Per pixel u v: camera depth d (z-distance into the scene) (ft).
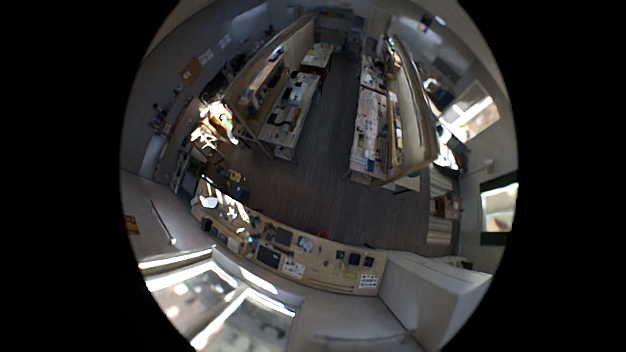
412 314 1.913
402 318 2.156
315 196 8.113
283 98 6.526
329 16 9.157
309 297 3.526
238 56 8.893
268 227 4.829
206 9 3.216
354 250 4.777
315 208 7.882
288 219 7.623
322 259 4.659
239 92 3.827
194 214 4.834
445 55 7.076
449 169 8.280
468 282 1.189
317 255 4.711
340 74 11.948
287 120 6.328
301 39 7.002
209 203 4.518
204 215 4.635
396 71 6.098
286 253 4.561
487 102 5.708
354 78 11.833
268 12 9.489
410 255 5.627
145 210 1.731
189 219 4.200
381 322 2.319
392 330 1.850
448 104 10.791
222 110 8.839
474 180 6.317
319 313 2.754
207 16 3.701
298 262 4.591
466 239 5.673
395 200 8.058
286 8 9.112
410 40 8.446
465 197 7.219
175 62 3.375
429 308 1.512
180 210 4.177
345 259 4.658
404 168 4.430
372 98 7.490
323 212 7.815
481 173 5.471
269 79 5.480
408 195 8.160
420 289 2.218
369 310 3.046
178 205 4.408
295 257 4.655
